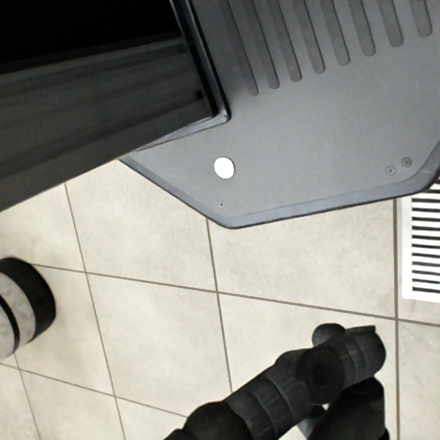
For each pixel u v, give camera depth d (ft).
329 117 1.586
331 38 1.497
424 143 1.486
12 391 4.628
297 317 2.933
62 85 1.230
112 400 3.999
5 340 3.540
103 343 3.805
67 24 1.272
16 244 3.862
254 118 1.701
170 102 1.572
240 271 3.002
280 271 2.876
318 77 1.558
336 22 1.475
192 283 3.203
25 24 1.173
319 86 1.566
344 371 0.560
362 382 0.614
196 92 1.688
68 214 3.492
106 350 3.817
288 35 1.552
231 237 2.946
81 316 3.811
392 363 2.757
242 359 3.235
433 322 2.569
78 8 1.310
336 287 2.750
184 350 3.443
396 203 2.444
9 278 3.702
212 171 1.847
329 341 0.584
